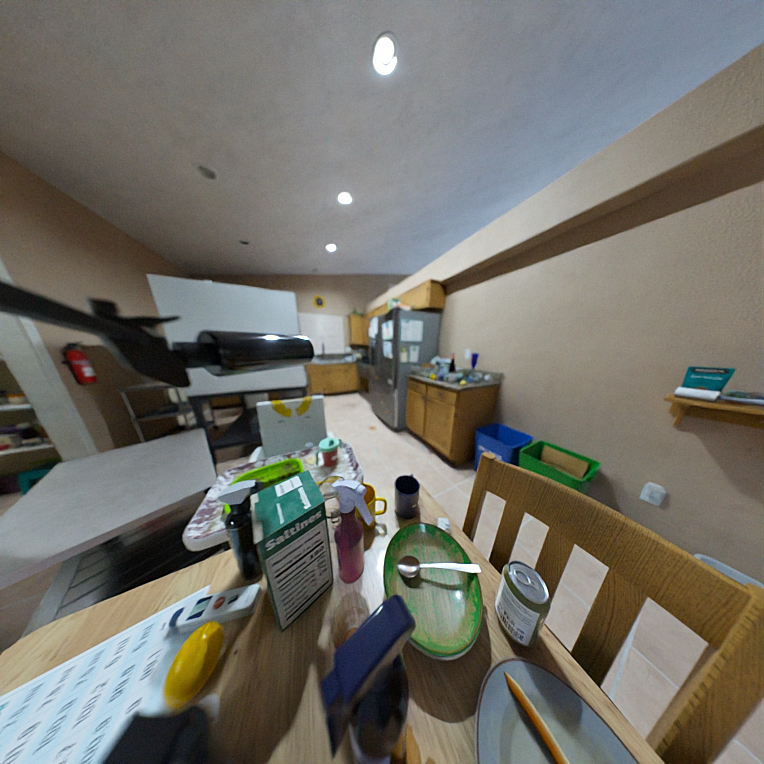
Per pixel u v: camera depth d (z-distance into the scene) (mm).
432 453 2028
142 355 164
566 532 366
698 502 919
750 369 779
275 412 920
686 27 1143
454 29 1005
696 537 935
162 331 2411
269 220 2219
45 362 1276
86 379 1455
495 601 328
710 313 841
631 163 902
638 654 696
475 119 1472
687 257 876
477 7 946
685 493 949
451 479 1625
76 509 740
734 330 799
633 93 1470
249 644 293
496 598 324
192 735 125
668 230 912
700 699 233
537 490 407
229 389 1706
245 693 251
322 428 1040
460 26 998
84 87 998
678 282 903
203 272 3217
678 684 634
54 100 1026
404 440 2314
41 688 255
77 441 1417
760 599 208
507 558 455
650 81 1405
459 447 1736
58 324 137
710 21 1134
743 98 672
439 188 2148
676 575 260
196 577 378
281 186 1789
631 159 900
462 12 954
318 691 253
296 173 1681
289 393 3887
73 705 243
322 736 224
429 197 2270
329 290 4321
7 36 821
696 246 853
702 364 871
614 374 1123
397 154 1657
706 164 787
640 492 1082
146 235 2139
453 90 1267
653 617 792
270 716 236
